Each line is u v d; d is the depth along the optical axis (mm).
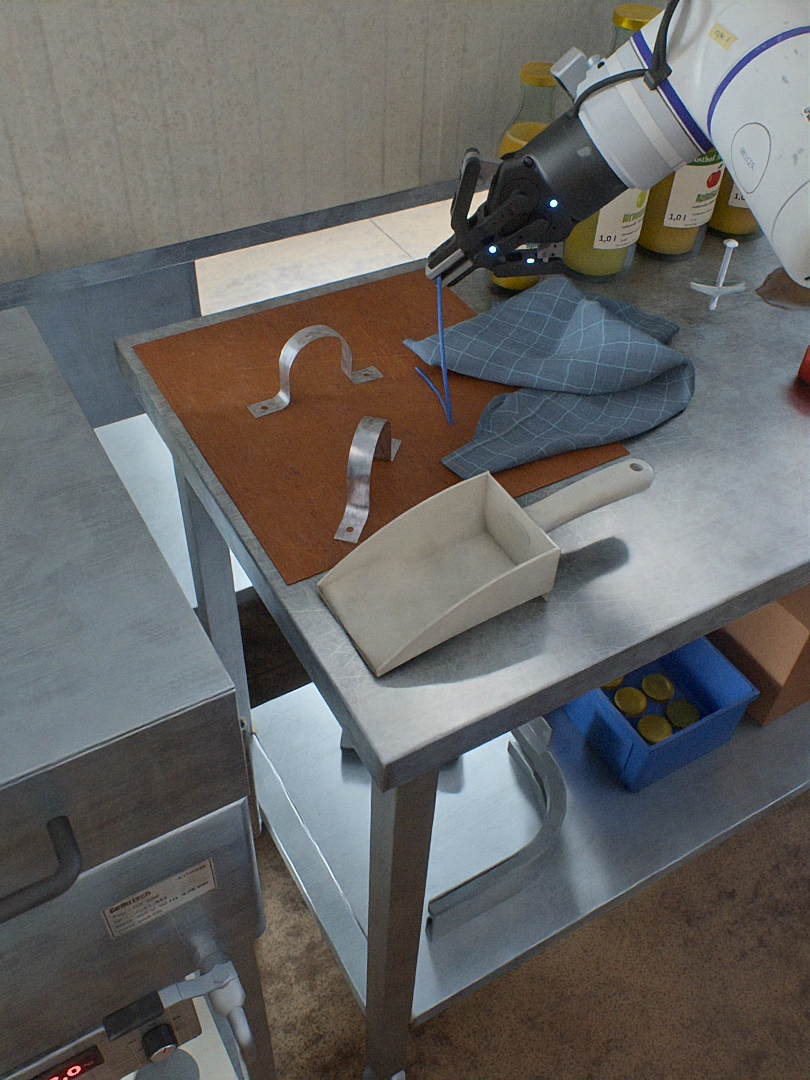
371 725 671
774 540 813
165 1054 776
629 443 894
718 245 1159
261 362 957
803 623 1319
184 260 1155
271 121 1038
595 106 713
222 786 604
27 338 768
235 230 1164
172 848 620
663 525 820
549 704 722
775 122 617
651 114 697
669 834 1335
